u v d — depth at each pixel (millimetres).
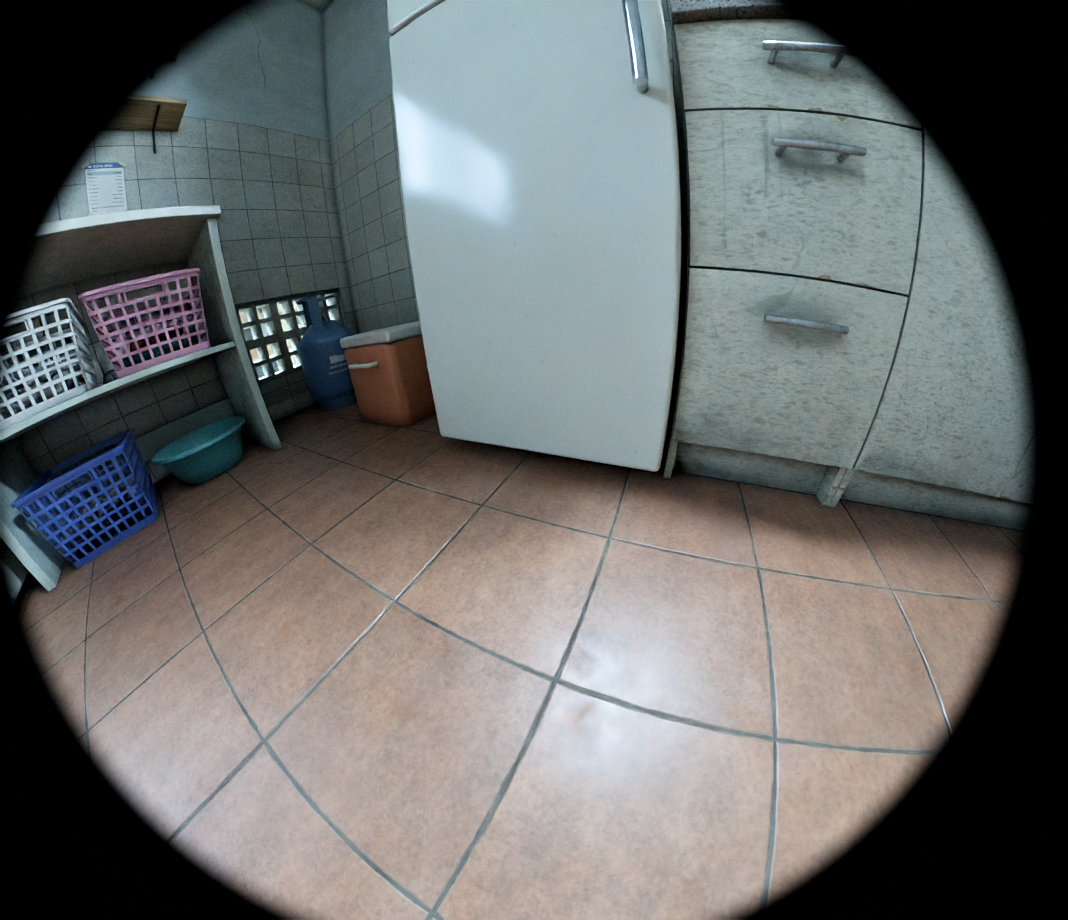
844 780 111
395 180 1053
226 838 101
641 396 499
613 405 532
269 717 223
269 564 447
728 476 565
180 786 124
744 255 340
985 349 169
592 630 332
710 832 122
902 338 255
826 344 331
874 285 252
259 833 116
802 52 137
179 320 748
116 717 152
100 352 539
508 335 562
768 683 223
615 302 445
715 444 500
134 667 222
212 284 667
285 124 834
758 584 339
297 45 647
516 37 262
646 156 310
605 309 458
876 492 398
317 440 967
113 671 202
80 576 341
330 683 274
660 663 278
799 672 220
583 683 273
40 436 386
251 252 960
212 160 655
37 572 253
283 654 299
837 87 142
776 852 88
